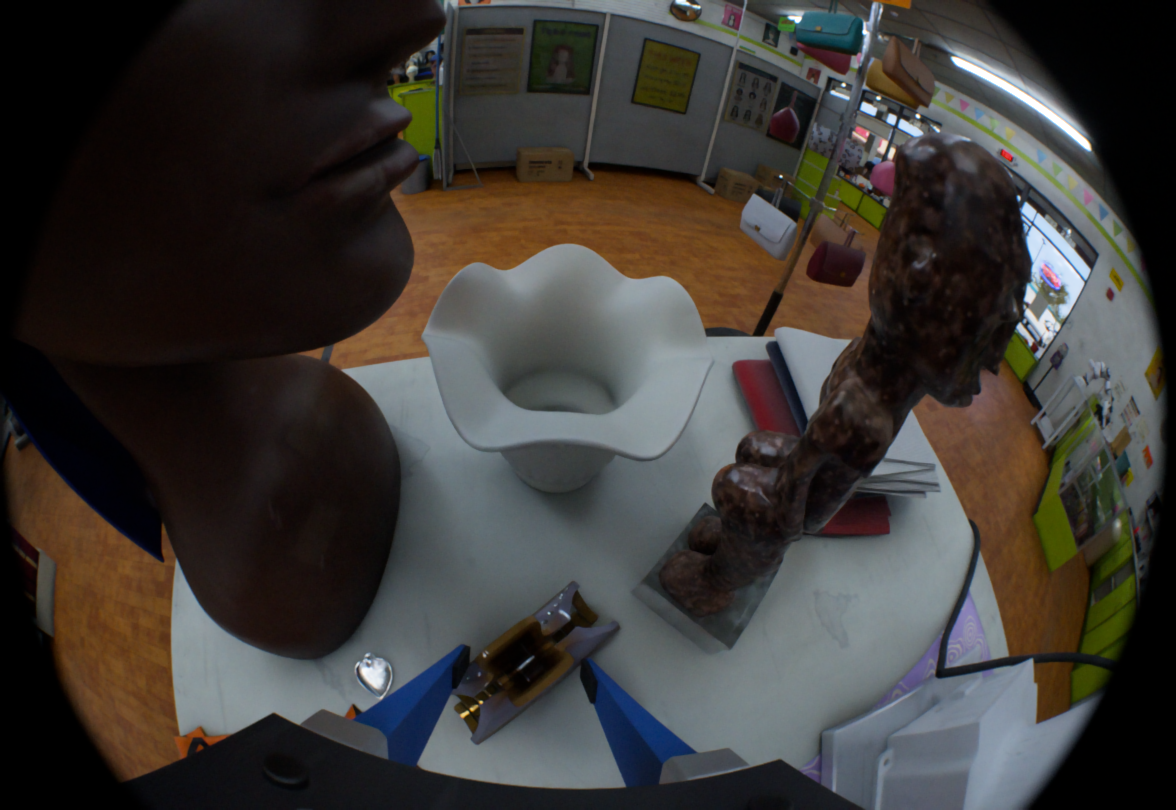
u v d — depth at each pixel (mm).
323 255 51
